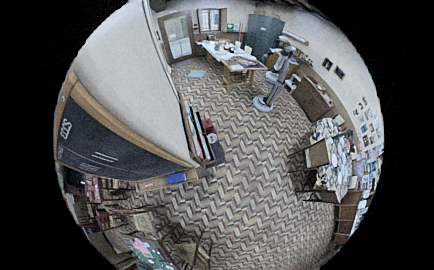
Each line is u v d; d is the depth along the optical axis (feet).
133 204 4.117
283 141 5.681
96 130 0.215
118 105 0.237
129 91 0.292
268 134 5.874
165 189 4.699
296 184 4.600
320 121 3.646
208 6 3.649
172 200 4.478
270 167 5.109
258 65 5.033
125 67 0.238
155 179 1.463
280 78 3.944
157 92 0.653
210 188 4.781
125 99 0.265
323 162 2.522
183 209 4.309
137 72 0.353
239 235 3.672
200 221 4.065
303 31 2.512
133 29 0.173
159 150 0.615
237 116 6.376
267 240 3.337
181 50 8.634
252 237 3.553
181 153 0.933
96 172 0.489
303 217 3.610
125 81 0.256
